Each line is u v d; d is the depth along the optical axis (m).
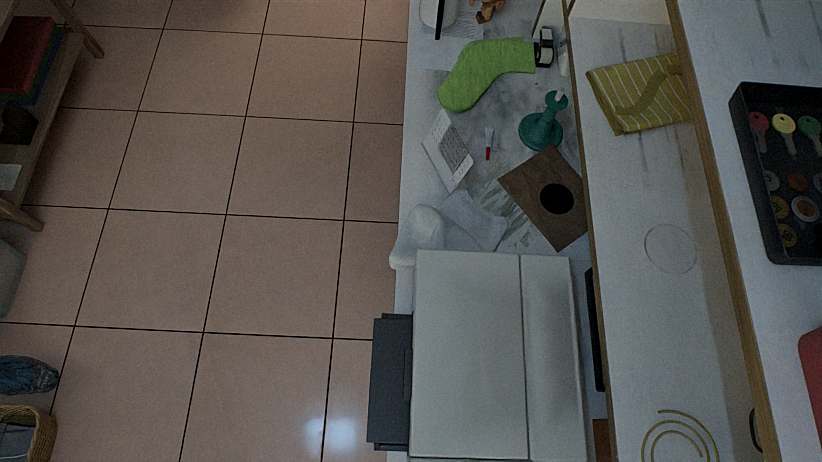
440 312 0.800
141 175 1.822
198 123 1.920
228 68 2.029
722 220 0.461
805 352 0.396
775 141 0.486
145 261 1.698
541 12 1.139
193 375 1.564
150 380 1.551
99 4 2.128
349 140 1.926
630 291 0.737
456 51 1.187
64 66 1.815
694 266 0.758
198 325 1.625
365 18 2.170
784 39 0.544
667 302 0.733
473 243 0.970
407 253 0.966
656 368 0.695
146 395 1.533
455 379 0.761
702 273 0.754
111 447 1.471
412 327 0.882
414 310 0.813
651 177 0.815
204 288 1.673
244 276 1.697
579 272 0.988
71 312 1.618
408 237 0.989
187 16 2.124
